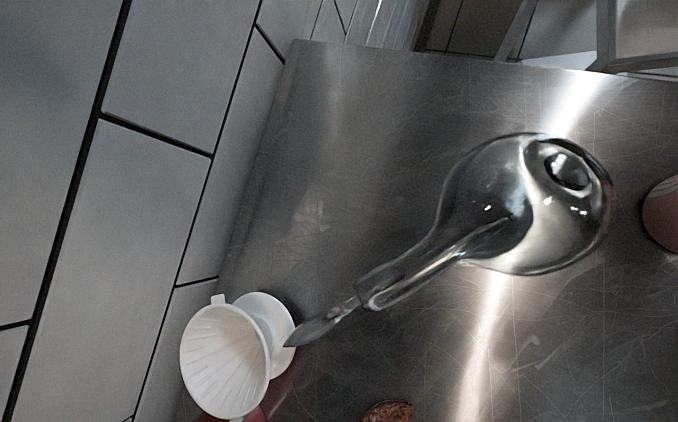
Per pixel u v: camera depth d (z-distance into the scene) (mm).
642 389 190
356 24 474
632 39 347
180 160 228
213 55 227
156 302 251
